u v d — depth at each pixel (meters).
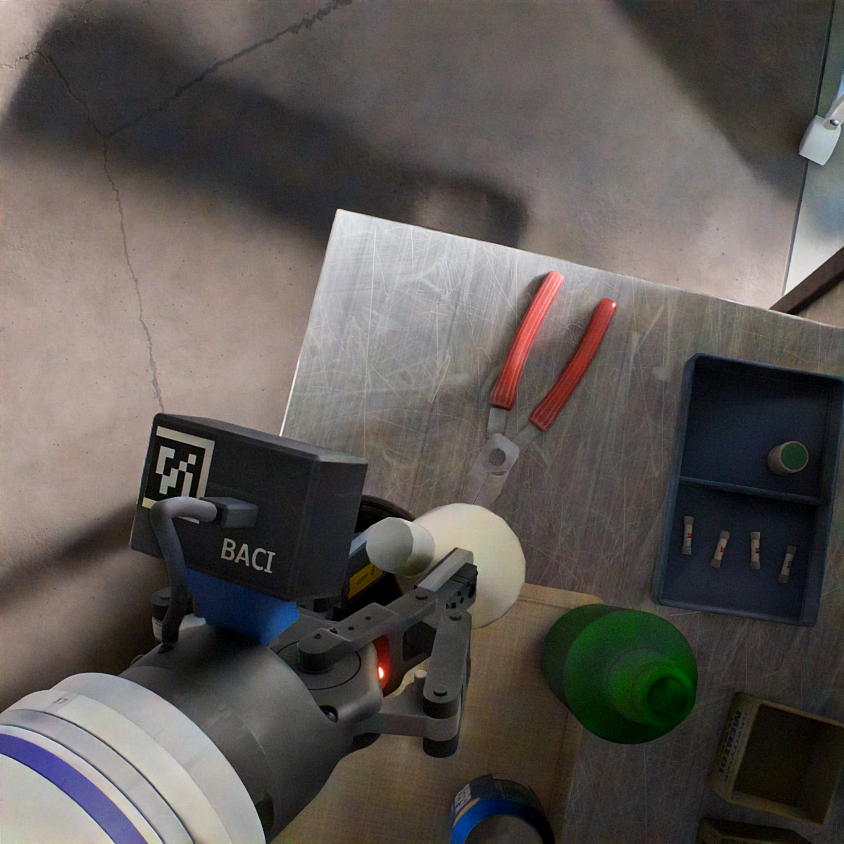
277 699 0.418
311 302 1.775
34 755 0.352
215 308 1.775
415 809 0.870
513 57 1.813
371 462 0.899
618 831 0.871
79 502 1.746
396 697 0.456
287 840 0.868
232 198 1.792
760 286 1.777
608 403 0.903
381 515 0.754
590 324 0.898
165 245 1.785
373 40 1.816
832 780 0.817
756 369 0.884
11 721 0.370
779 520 0.891
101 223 1.788
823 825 0.806
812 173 1.794
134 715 0.377
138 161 1.798
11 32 1.821
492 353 0.907
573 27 1.818
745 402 0.900
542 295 0.898
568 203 1.790
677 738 0.878
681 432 0.869
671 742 0.877
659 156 1.797
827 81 1.809
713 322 0.909
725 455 0.896
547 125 1.802
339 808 0.870
